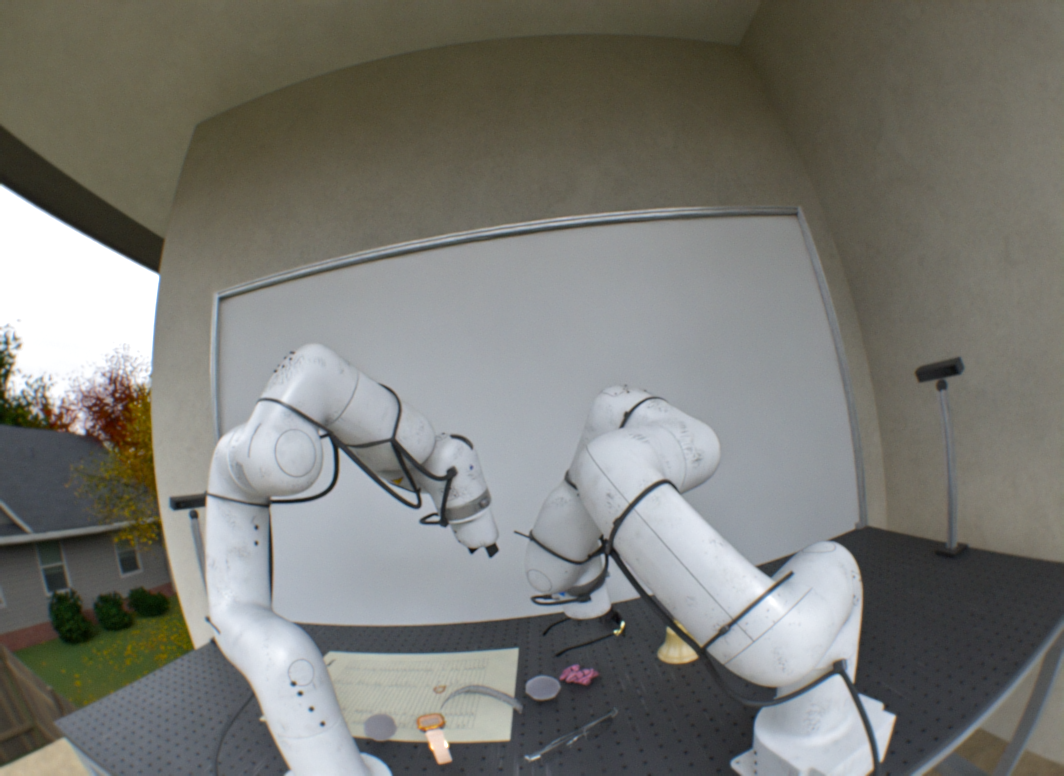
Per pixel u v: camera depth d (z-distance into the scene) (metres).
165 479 1.027
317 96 1.272
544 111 1.281
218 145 1.230
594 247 1.016
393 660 0.683
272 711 0.230
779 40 1.149
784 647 0.207
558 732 0.437
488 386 0.960
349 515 0.907
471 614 0.878
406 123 1.255
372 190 1.208
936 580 0.493
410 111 1.265
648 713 0.449
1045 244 0.438
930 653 0.326
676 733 0.390
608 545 0.330
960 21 0.401
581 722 0.455
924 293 0.893
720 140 1.300
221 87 1.128
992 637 0.266
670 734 0.391
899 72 0.704
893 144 0.850
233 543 0.345
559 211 1.219
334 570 0.884
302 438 0.333
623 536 0.309
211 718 0.371
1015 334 0.583
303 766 0.222
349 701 0.517
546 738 0.425
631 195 1.239
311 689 0.257
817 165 1.232
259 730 0.381
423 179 1.220
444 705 0.523
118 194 1.368
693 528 0.275
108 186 1.268
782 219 1.045
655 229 1.027
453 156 1.237
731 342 0.986
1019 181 0.463
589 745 0.399
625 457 0.331
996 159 0.511
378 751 0.389
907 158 0.816
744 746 0.326
